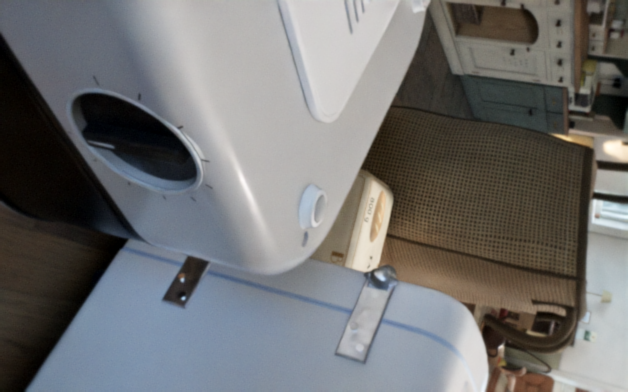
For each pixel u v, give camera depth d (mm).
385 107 432
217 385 449
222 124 264
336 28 331
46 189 343
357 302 466
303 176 339
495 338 3520
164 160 268
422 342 443
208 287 499
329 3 319
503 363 3852
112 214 339
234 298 489
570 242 821
